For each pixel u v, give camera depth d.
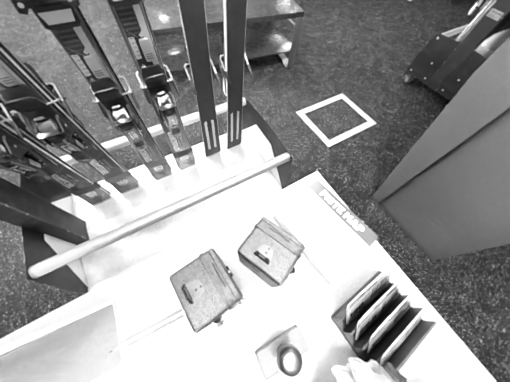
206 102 0.865
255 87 1.785
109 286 0.276
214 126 1.014
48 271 0.663
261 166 0.890
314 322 0.270
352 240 0.307
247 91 1.753
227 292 0.209
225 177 1.147
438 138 0.859
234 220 0.331
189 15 0.577
